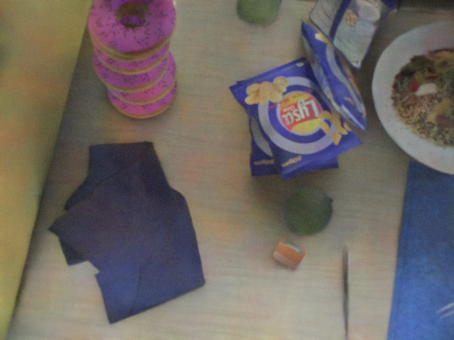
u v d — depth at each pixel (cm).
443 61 88.9
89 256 78.6
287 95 80.4
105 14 70.2
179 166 85.8
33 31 79.8
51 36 81.1
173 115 89.0
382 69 90.3
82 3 87.0
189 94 90.4
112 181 84.3
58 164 85.7
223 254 80.8
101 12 70.2
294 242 81.6
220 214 83.0
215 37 94.5
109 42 69.2
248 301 78.4
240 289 79.0
